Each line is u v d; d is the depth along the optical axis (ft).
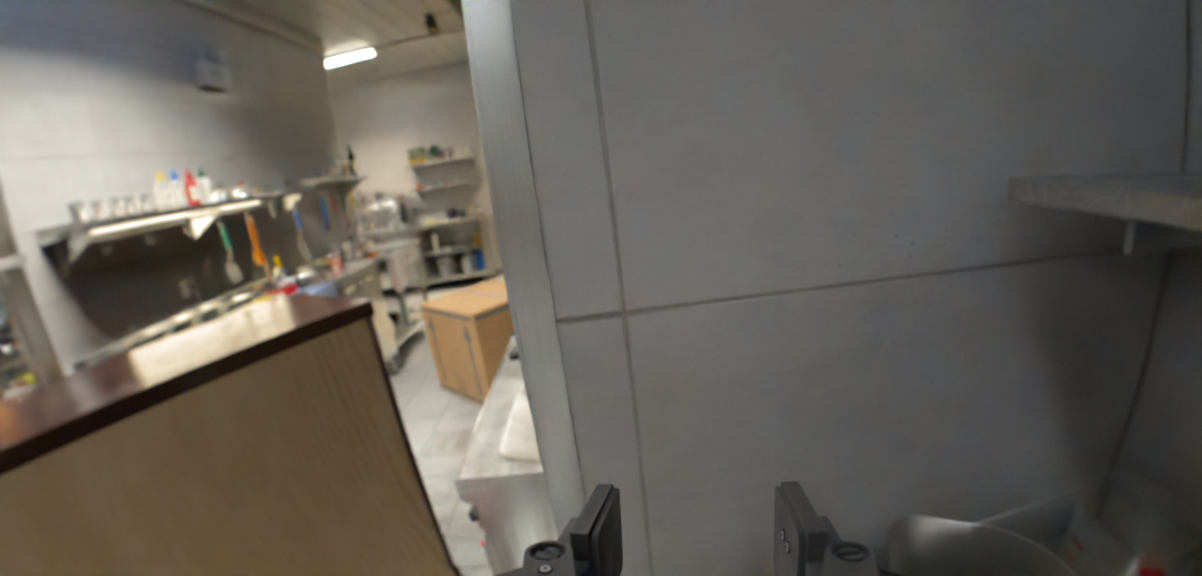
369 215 18.869
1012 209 1.075
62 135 4.511
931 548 0.982
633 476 1.263
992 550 0.919
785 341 1.159
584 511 0.422
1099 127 1.007
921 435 1.282
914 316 1.157
